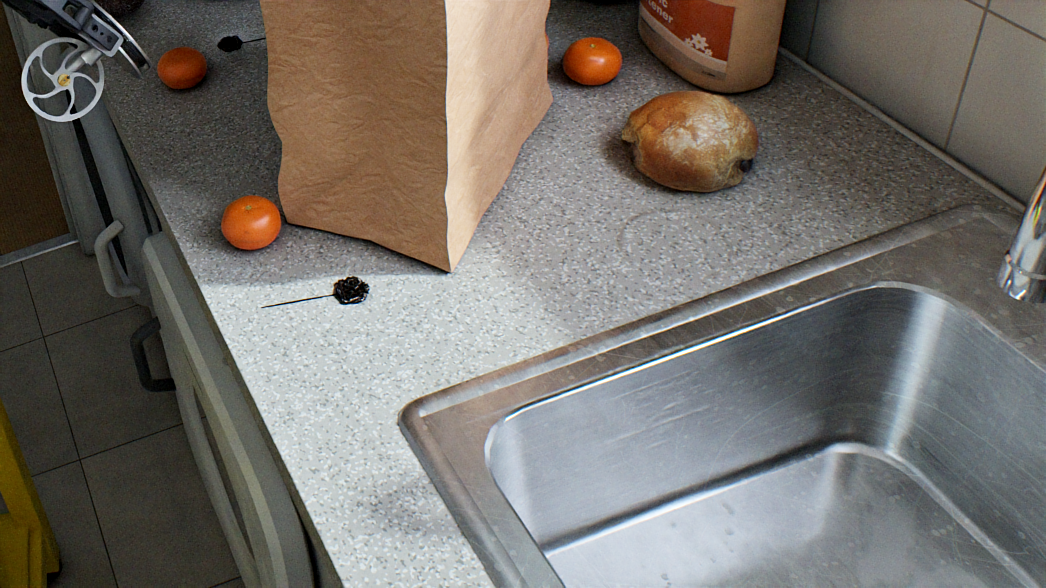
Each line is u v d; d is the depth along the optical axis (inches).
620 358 32.98
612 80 43.11
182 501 73.03
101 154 65.73
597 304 34.82
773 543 34.45
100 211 80.09
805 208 36.14
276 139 44.48
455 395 33.07
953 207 34.80
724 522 35.28
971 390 32.44
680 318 33.61
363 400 33.79
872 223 35.11
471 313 35.56
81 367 83.94
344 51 35.02
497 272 36.68
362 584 29.24
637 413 33.64
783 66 41.73
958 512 33.94
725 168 36.82
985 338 31.53
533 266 36.57
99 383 82.35
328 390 34.35
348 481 31.72
